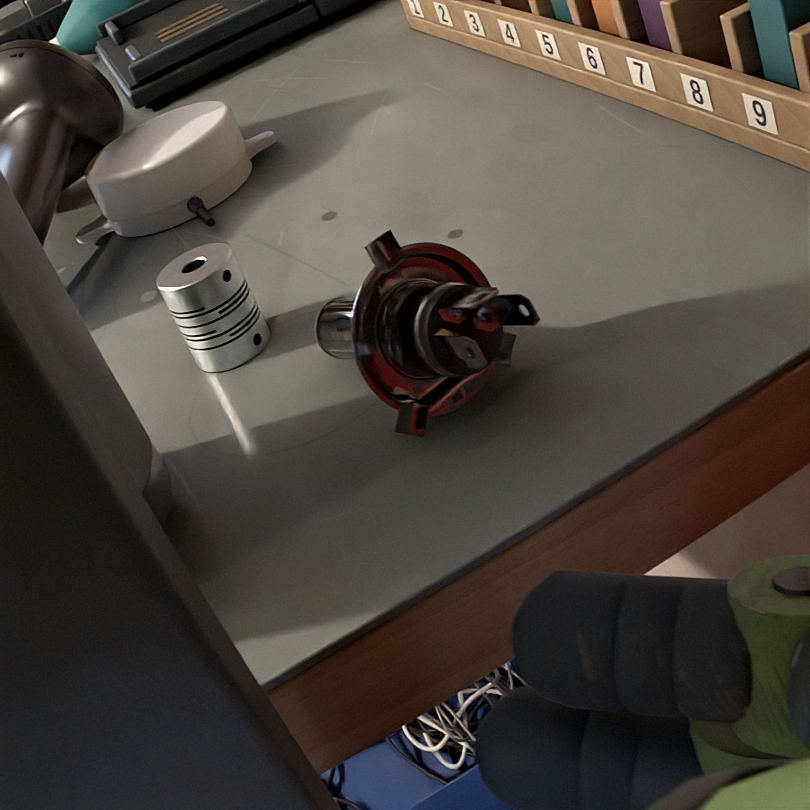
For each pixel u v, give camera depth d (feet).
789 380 0.895
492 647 0.877
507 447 0.922
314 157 1.570
